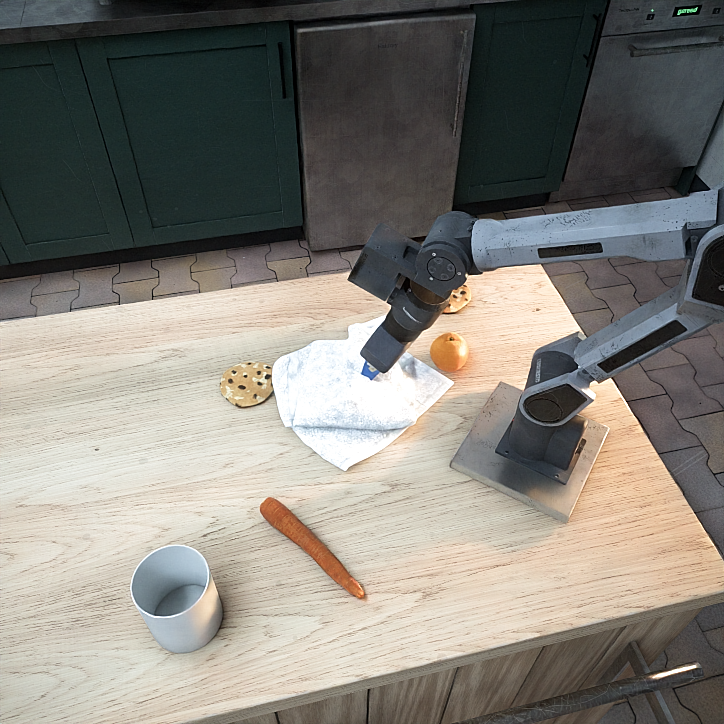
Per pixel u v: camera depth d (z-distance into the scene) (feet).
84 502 2.919
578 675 3.242
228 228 8.146
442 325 3.642
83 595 2.651
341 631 2.570
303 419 3.085
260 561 2.751
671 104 8.310
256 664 2.488
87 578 2.696
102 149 7.089
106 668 2.473
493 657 2.621
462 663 2.587
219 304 3.730
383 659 2.504
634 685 2.830
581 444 3.057
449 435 3.169
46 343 3.526
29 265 8.194
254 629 2.571
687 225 2.008
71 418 3.212
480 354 3.506
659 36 7.610
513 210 9.277
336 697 2.645
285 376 3.276
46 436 3.142
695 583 2.708
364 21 6.604
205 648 2.524
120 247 7.996
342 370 3.256
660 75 7.978
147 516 2.878
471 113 7.767
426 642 2.546
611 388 3.366
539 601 2.654
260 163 7.648
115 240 7.912
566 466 2.942
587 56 7.580
